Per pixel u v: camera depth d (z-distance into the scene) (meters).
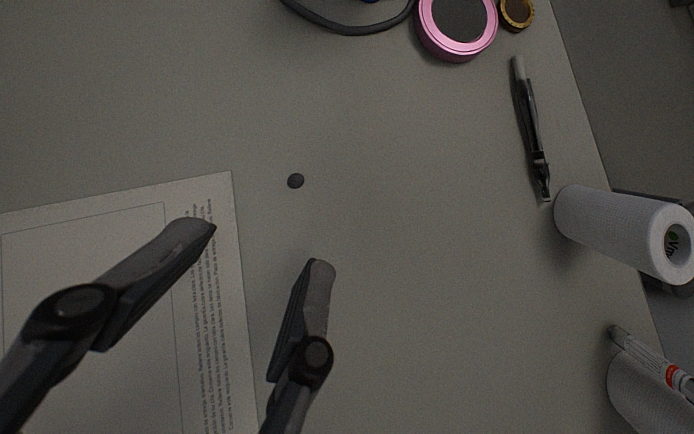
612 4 1.340
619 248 0.154
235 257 0.147
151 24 0.152
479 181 0.195
